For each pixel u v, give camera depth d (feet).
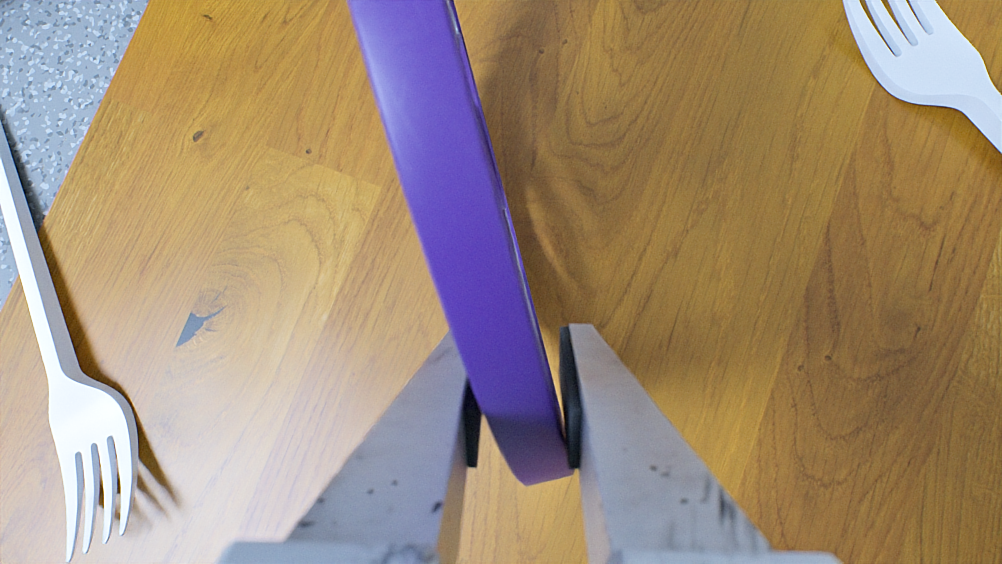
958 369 0.769
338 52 0.940
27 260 0.912
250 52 0.959
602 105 0.877
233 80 0.955
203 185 0.933
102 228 0.942
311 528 0.248
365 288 0.877
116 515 0.870
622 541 0.237
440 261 0.280
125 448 0.859
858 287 0.798
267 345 0.882
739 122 0.849
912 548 0.744
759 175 0.835
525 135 0.884
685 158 0.851
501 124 0.891
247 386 0.876
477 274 0.284
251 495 0.851
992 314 0.774
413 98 0.259
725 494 0.261
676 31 0.881
